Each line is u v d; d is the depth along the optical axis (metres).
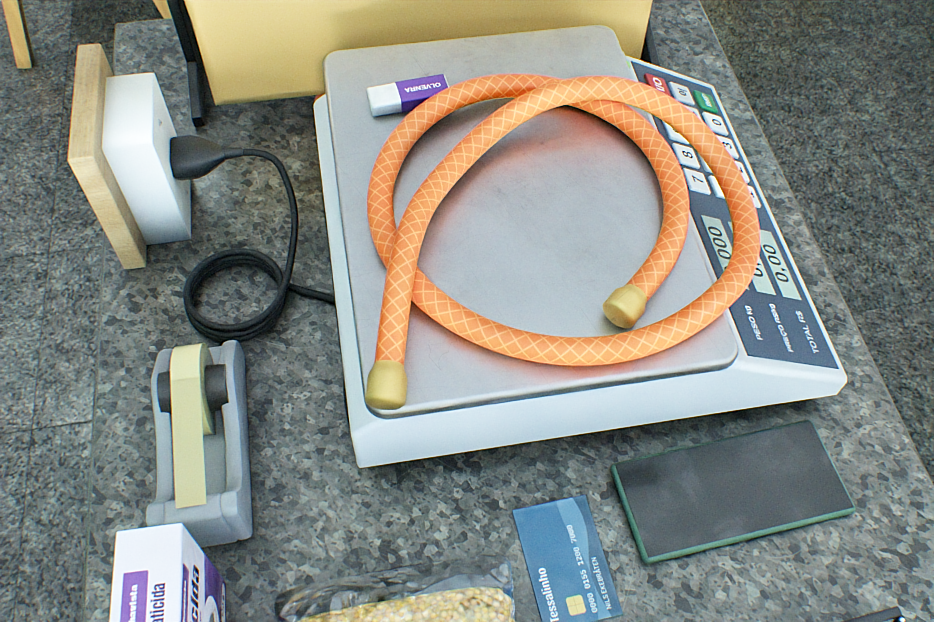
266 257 0.724
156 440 0.619
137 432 0.658
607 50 0.728
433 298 0.570
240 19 0.742
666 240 0.599
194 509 0.571
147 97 0.679
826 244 1.965
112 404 0.670
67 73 2.197
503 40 0.732
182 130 0.823
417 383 0.557
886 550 0.623
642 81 0.754
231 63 0.775
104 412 0.666
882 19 2.386
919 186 2.065
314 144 0.818
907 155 2.117
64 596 1.512
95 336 1.791
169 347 0.698
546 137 0.674
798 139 2.137
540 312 0.588
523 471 0.648
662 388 0.604
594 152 0.667
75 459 1.647
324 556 0.611
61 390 1.724
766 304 0.654
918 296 1.895
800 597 0.604
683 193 0.625
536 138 0.673
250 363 0.692
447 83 0.686
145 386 0.678
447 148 0.665
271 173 0.798
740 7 2.398
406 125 0.650
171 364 0.609
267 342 0.702
